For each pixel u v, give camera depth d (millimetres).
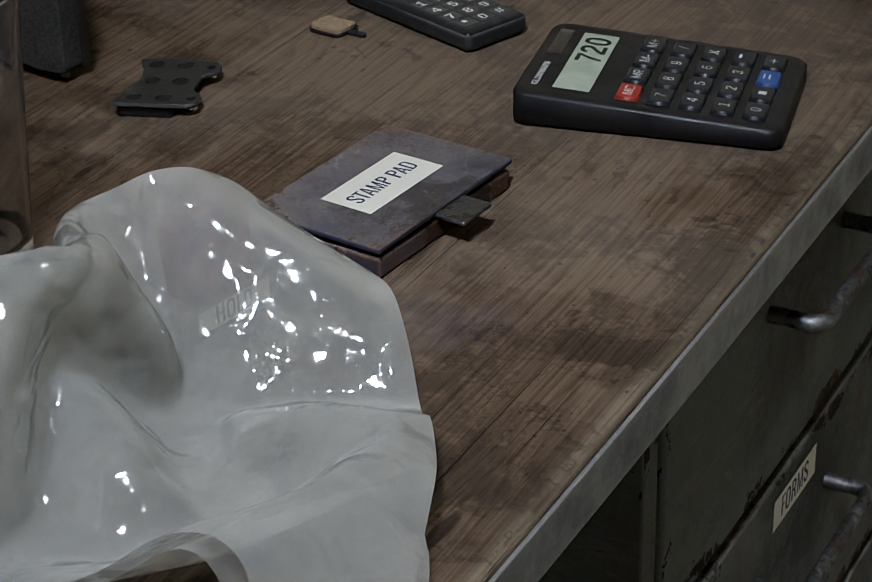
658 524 1044
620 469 881
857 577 1445
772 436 1178
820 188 1055
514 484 834
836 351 1260
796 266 1147
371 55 1207
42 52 1182
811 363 1217
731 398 1095
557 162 1080
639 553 1031
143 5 1288
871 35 1213
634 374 902
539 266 986
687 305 951
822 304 1210
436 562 792
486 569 788
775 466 1197
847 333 1274
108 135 1127
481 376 905
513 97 1117
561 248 1001
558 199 1045
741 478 1143
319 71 1190
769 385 1151
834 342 1252
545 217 1029
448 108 1141
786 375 1176
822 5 1255
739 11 1249
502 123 1123
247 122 1134
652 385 900
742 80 1125
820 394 1249
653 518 1033
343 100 1155
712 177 1060
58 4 1161
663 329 934
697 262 985
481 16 1216
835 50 1195
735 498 1141
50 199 1063
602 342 926
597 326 938
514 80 1171
